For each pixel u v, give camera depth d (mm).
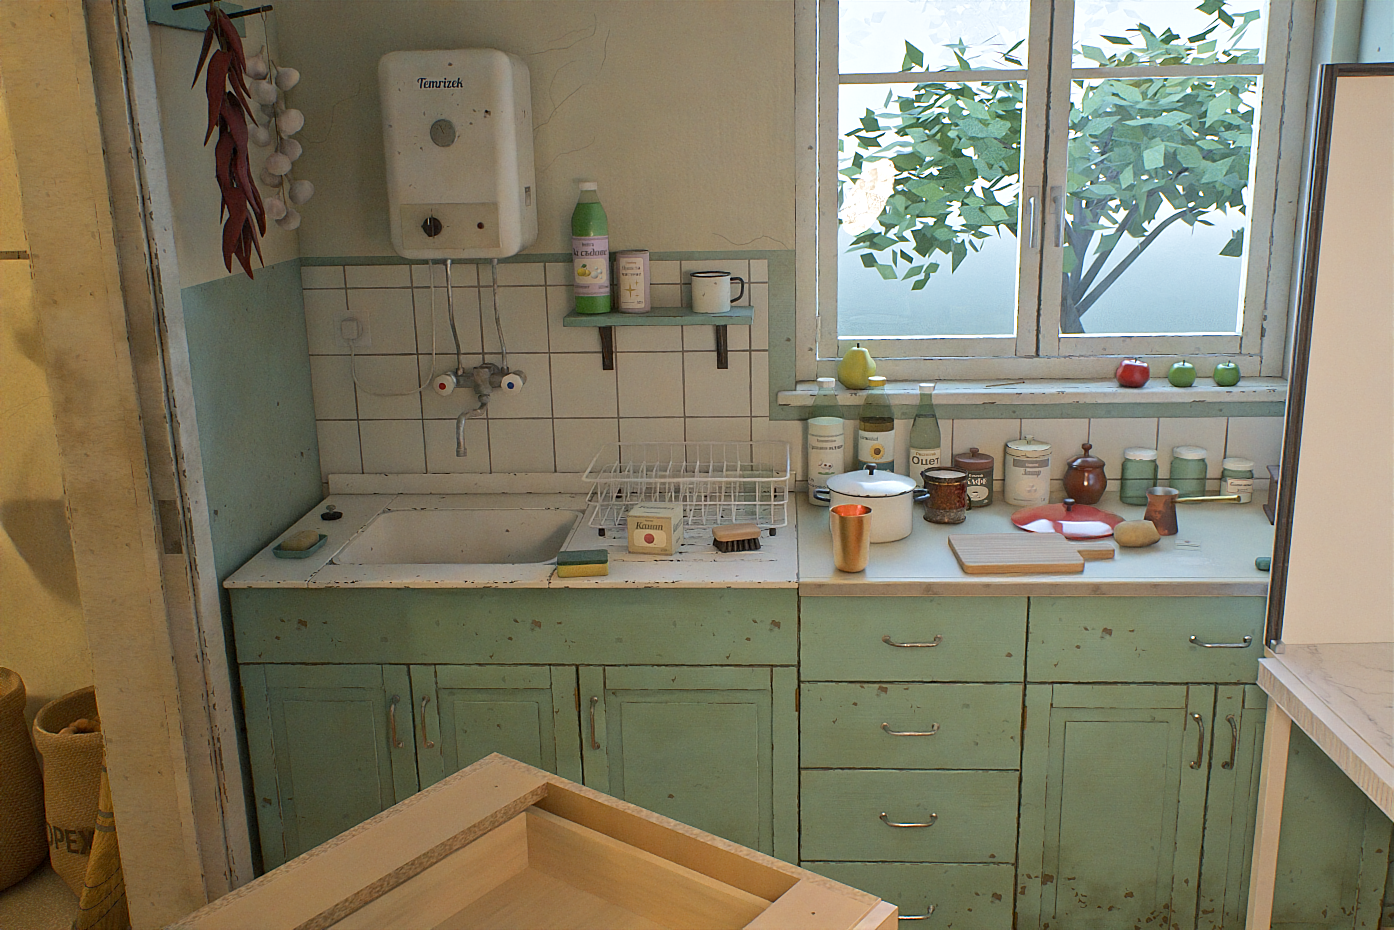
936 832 2482
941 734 2429
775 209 2778
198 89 2370
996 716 2414
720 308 2714
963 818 2471
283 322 2765
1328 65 1948
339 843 1505
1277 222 2822
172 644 2348
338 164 2806
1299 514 2149
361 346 2898
